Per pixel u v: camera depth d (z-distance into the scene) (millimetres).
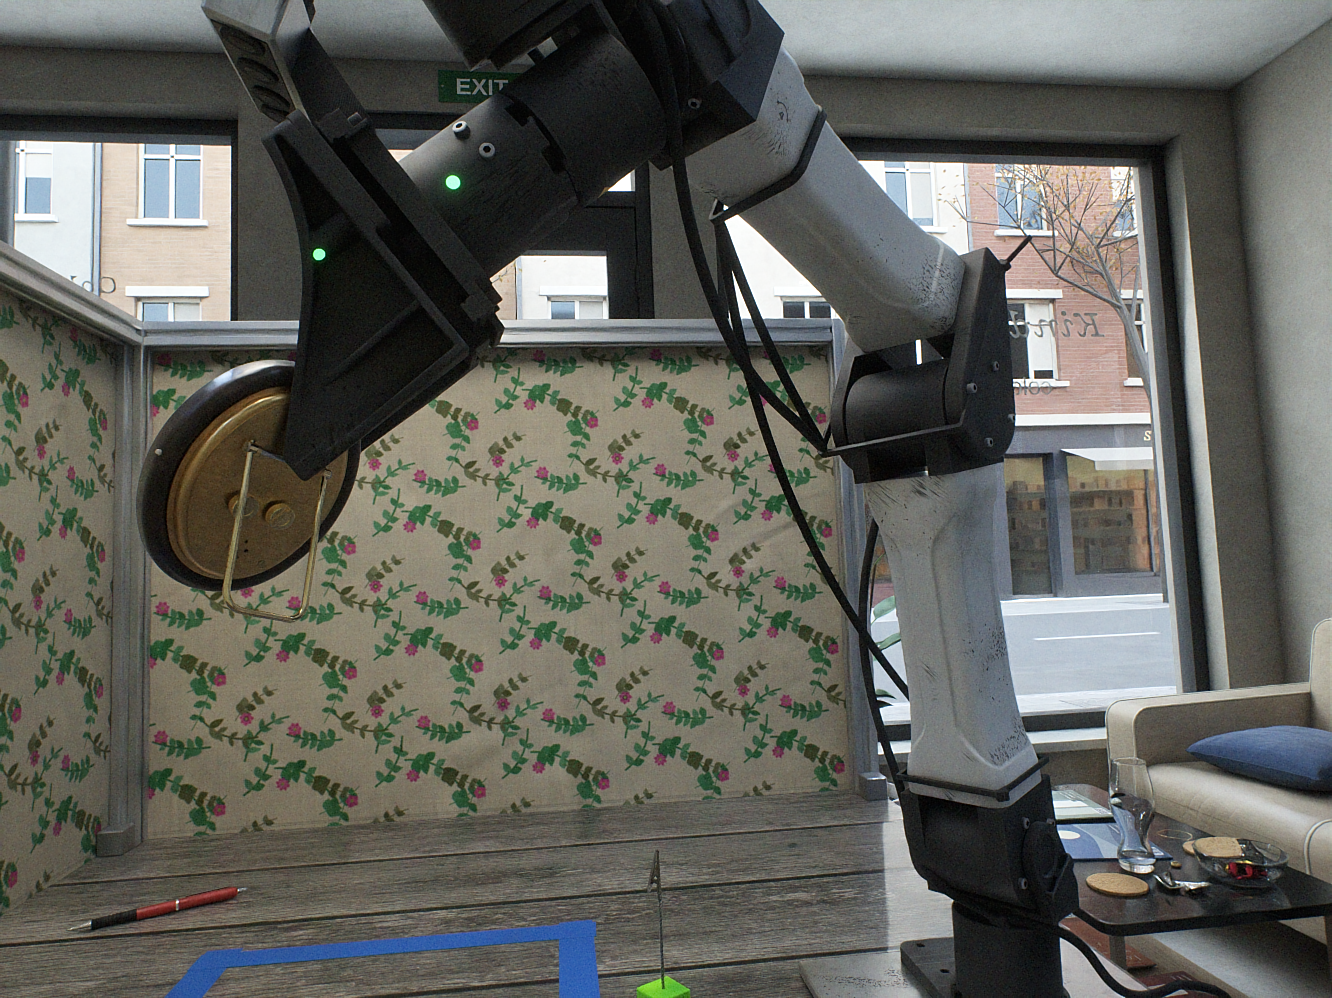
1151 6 2532
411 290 316
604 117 351
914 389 505
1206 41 2721
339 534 1080
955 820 526
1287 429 2821
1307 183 2723
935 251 508
